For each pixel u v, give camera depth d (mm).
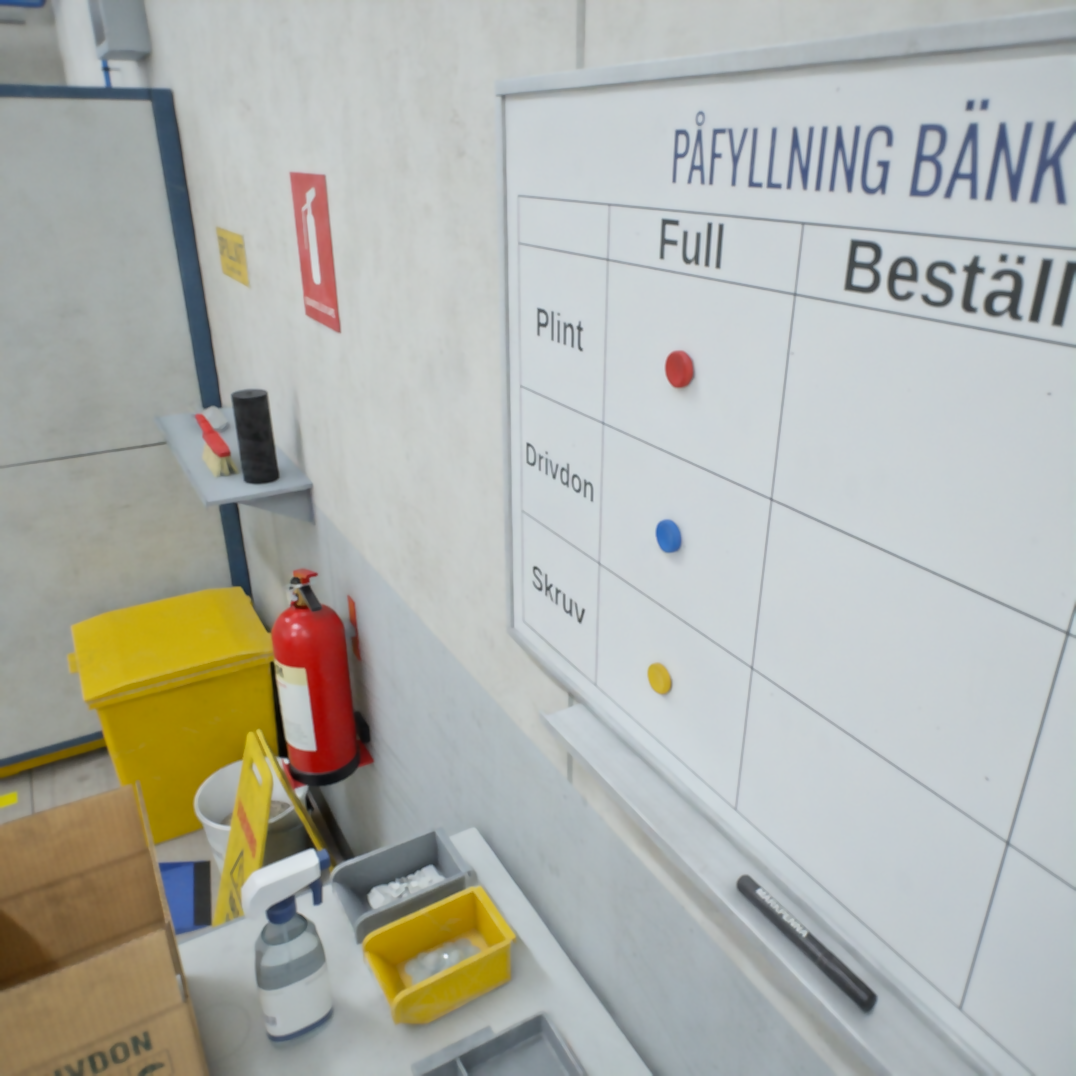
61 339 2383
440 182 1028
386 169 1161
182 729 2425
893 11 486
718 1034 882
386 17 1062
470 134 940
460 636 1288
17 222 2240
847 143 516
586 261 778
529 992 1104
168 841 2547
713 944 855
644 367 736
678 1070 974
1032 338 444
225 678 2429
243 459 1841
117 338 2452
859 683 598
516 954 1156
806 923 683
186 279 2476
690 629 758
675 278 677
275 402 2023
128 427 2549
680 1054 962
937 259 481
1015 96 427
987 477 483
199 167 2211
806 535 613
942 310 485
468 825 1439
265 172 1683
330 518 1806
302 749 1804
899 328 512
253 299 1997
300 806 2017
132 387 2516
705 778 786
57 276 2326
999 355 462
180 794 2505
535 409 917
